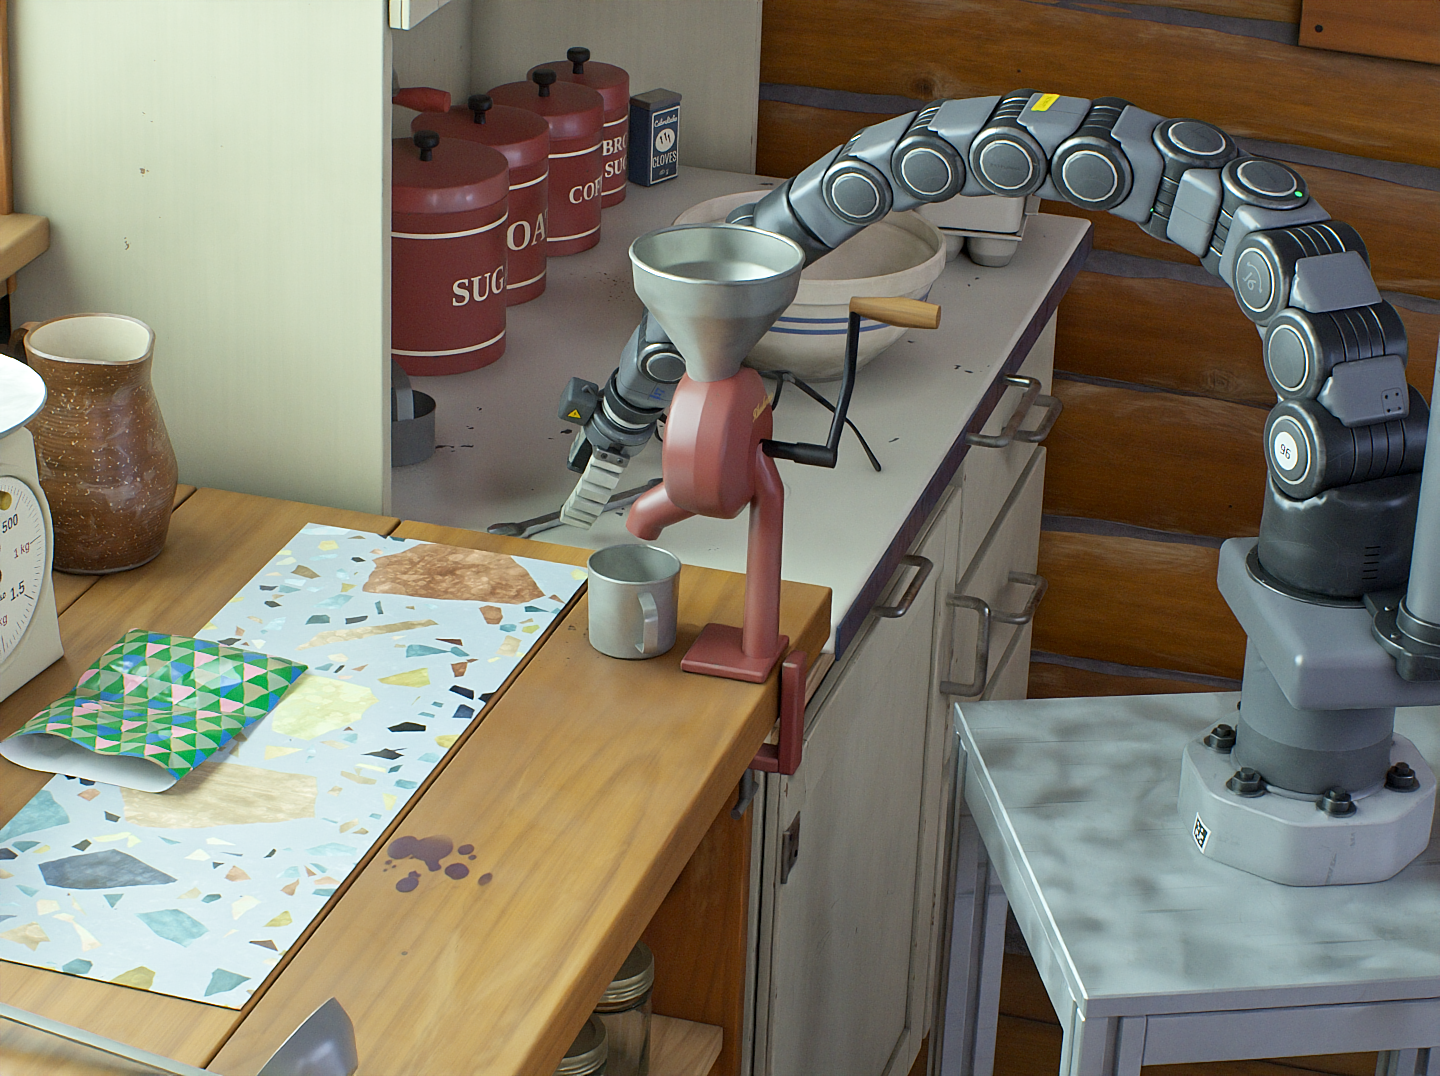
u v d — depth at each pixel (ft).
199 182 8.207
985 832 7.764
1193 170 7.291
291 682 7.498
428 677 7.581
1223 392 11.228
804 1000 9.076
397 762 7.226
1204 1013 6.951
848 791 9.204
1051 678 11.810
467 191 9.362
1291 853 7.272
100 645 7.668
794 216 7.727
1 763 7.159
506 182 9.505
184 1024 6.298
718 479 7.384
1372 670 6.948
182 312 8.359
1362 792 7.347
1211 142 7.335
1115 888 7.271
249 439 8.444
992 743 7.840
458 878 6.812
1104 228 11.114
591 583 7.681
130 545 7.964
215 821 6.970
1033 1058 11.608
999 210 10.402
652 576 7.814
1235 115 10.839
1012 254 10.488
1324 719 7.255
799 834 8.618
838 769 9.040
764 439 7.495
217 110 8.119
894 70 11.095
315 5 7.942
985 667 10.067
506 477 8.950
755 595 7.610
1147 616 11.586
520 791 7.143
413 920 6.664
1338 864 7.289
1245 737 7.399
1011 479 10.748
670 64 11.165
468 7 11.248
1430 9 10.468
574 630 7.827
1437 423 6.787
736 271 7.533
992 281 10.392
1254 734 7.363
